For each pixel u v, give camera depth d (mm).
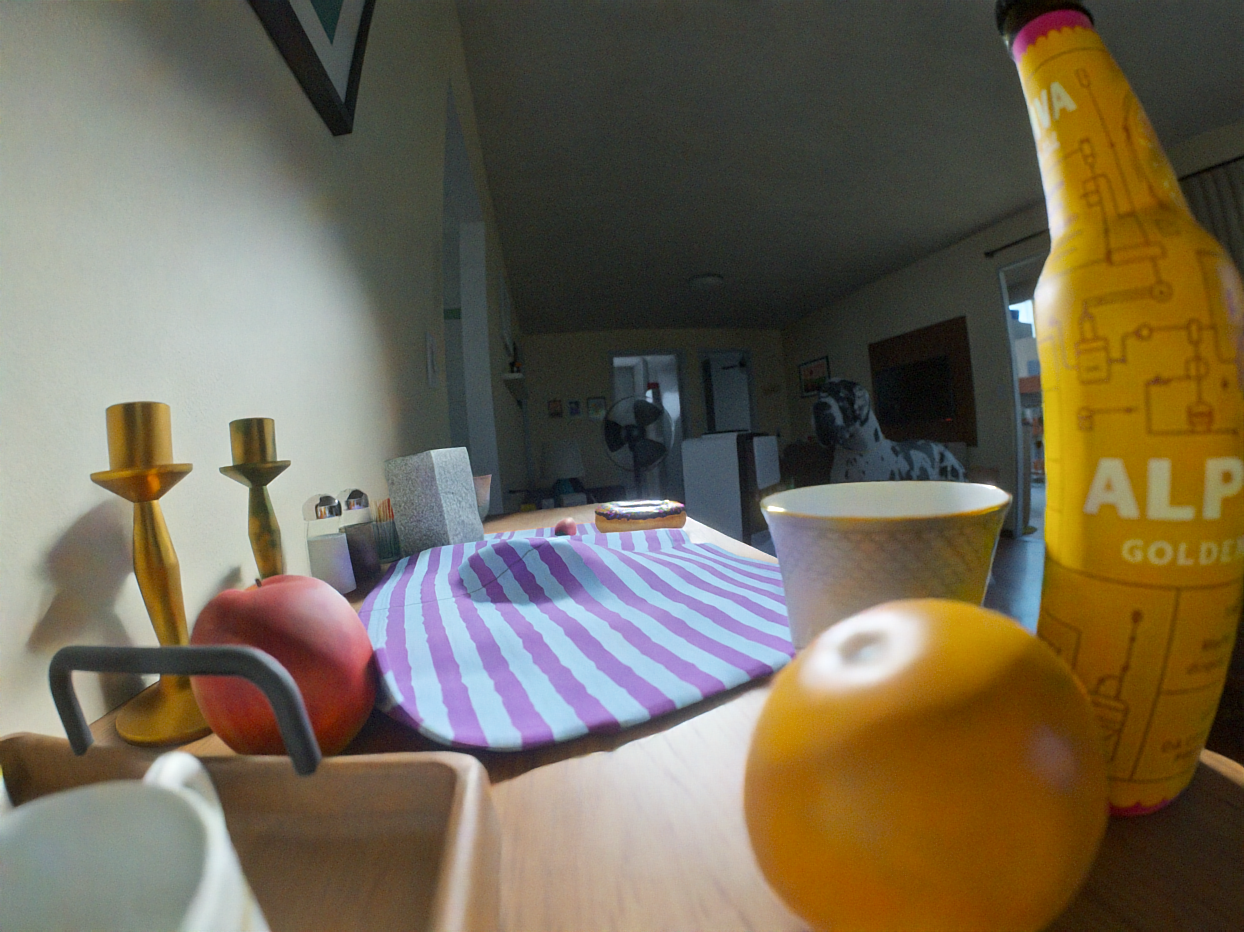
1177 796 54
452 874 60
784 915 68
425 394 837
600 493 4373
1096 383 69
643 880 82
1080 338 71
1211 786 52
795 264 3568
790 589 146
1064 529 82
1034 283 3790
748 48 1246
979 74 1183
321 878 69
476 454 1962
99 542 137
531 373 5326
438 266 972
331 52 311
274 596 117
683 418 6305
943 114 1489
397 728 146
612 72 1366
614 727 142
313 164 351
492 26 1058
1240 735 539
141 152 139
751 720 144
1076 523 77
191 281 206
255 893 60
